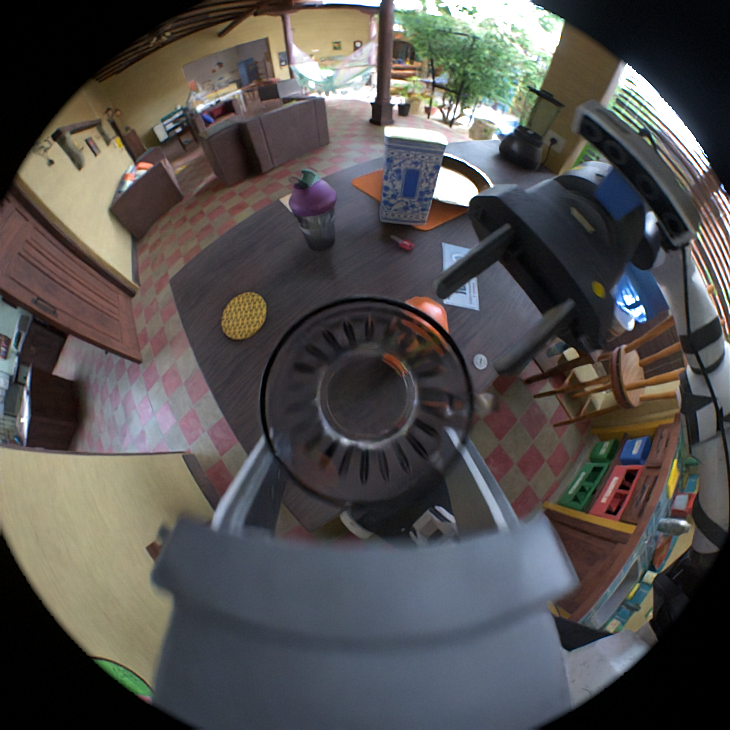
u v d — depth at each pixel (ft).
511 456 4.157
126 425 4.170
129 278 4.664
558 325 0.330
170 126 8.630
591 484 3.045
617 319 1.798
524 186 1.708
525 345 0.352
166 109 6.708
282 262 1.371
